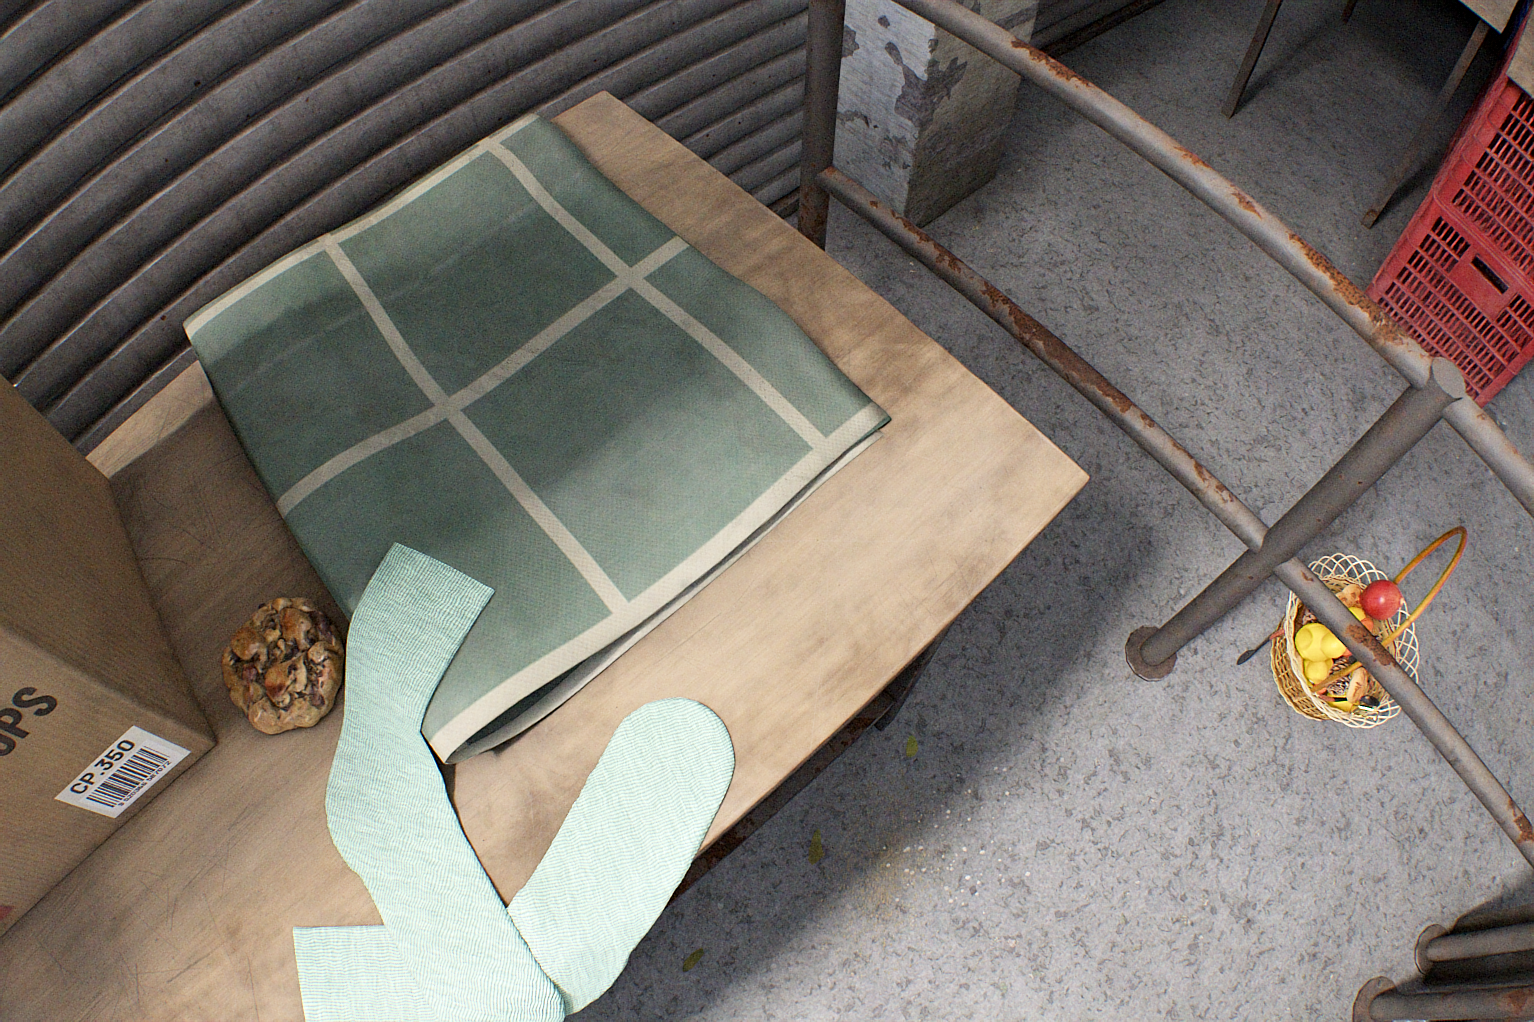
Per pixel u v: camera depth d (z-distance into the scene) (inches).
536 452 25.38
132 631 20.04
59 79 23.80
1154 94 81.38
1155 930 46.38
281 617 22.05
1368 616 50.91
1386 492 60.14
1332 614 37.68
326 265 27.83
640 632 23.17
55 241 28.39
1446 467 61.34
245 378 25.23
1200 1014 43.62
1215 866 47.99
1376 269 71.50
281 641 21.72
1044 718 52.77
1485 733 50.65
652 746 21.76
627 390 26.30
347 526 22.83
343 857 20.14
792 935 46.99
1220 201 29.78
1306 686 48.27
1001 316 45.49
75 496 21.03
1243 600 56.16
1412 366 26.47
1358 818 48.67
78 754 16.82
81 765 17.13
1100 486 60.10
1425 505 59.63
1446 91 56.72
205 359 25.54
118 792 18.94
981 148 67.53
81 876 19.13
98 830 19.14
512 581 22.84
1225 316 67.55
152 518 24.57
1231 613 55.74
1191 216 72.87
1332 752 50.94
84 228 29.30
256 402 24.90
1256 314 67.83
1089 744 51.95
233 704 21.96
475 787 21.29
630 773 21.45
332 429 24.73
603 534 24.16
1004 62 33.77
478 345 27.21
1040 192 73.23
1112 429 62.23
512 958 19.09
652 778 21.39
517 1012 18.65
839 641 23.20
